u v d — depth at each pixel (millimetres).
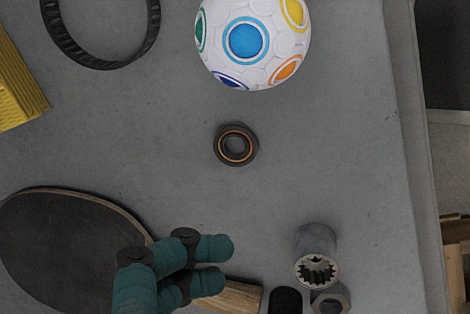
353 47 277
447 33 853
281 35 221
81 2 294
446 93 905
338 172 318
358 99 292
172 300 158
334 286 357
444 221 1285
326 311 363
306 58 285
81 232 370
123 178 353
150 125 327
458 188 1255
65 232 374
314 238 321
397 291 358
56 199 359
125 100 321
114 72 312
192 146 329
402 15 322
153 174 346
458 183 1248
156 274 149
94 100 325
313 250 308
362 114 296
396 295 360
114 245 368
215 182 340
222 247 165
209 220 357
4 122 309
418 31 860
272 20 220
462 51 863
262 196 338
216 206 350
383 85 285
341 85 289
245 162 319
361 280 359
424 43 868
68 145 347
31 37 311
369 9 266
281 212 342
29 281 415
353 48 278
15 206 373
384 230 334
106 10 293
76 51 302
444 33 854
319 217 338
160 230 371
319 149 313
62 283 405
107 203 353
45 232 379
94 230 365
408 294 357
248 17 217
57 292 413
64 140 346
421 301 358
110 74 314
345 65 283
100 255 377
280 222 346
